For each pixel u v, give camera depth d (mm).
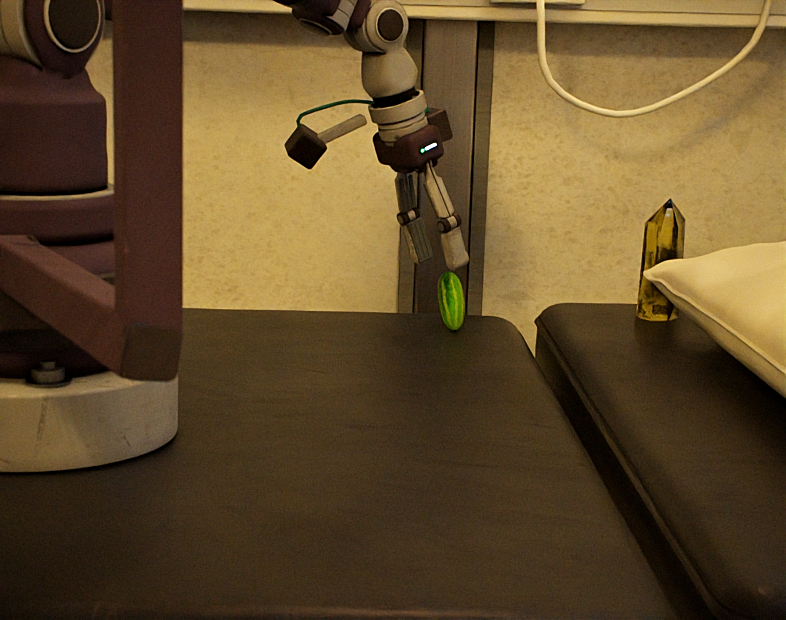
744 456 910
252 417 1007
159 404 922
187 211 1438
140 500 838
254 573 741
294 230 1447
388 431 983
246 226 1444
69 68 895
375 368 1141
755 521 799
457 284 1287
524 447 961
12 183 882
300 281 1457
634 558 782
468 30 1411
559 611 712
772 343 978
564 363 1184
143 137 589
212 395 1059
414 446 953
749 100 1440
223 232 1444
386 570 749
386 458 926
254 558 760
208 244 1446
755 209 1462
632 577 756
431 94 1422
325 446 947
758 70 1435
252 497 848
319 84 1419
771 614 706
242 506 833
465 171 1438
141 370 606
